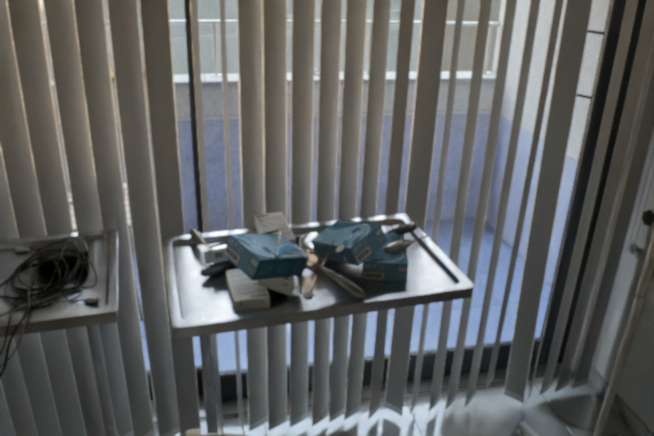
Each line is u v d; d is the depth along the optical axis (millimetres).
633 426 2380
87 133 1760
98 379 1739
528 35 1866
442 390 2606
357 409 2422
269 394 2253
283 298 1512
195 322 1380
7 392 2026
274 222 1798
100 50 1662
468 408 2507
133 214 1857
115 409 2158
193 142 2062
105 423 1812
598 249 2304
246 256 1427
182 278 1583
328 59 1785
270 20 1702
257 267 1405
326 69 1793
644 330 2307
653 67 2005
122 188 1855
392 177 1984
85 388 2090
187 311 1445
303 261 1529
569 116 2006
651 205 2235
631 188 2209
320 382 2291
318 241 1664
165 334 2090
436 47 1827
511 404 2534
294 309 1442
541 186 2152
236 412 2446
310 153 1922
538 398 2571
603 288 2385
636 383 2365
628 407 2411
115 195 1841
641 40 1953
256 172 1900
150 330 2045
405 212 2094
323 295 1530
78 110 1715
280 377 2257
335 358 2250
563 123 2029
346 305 1472
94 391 2122
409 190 2055
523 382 2466
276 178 1916
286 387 2303
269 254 1449
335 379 2296
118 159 1813
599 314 2446
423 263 1697
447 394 2583
